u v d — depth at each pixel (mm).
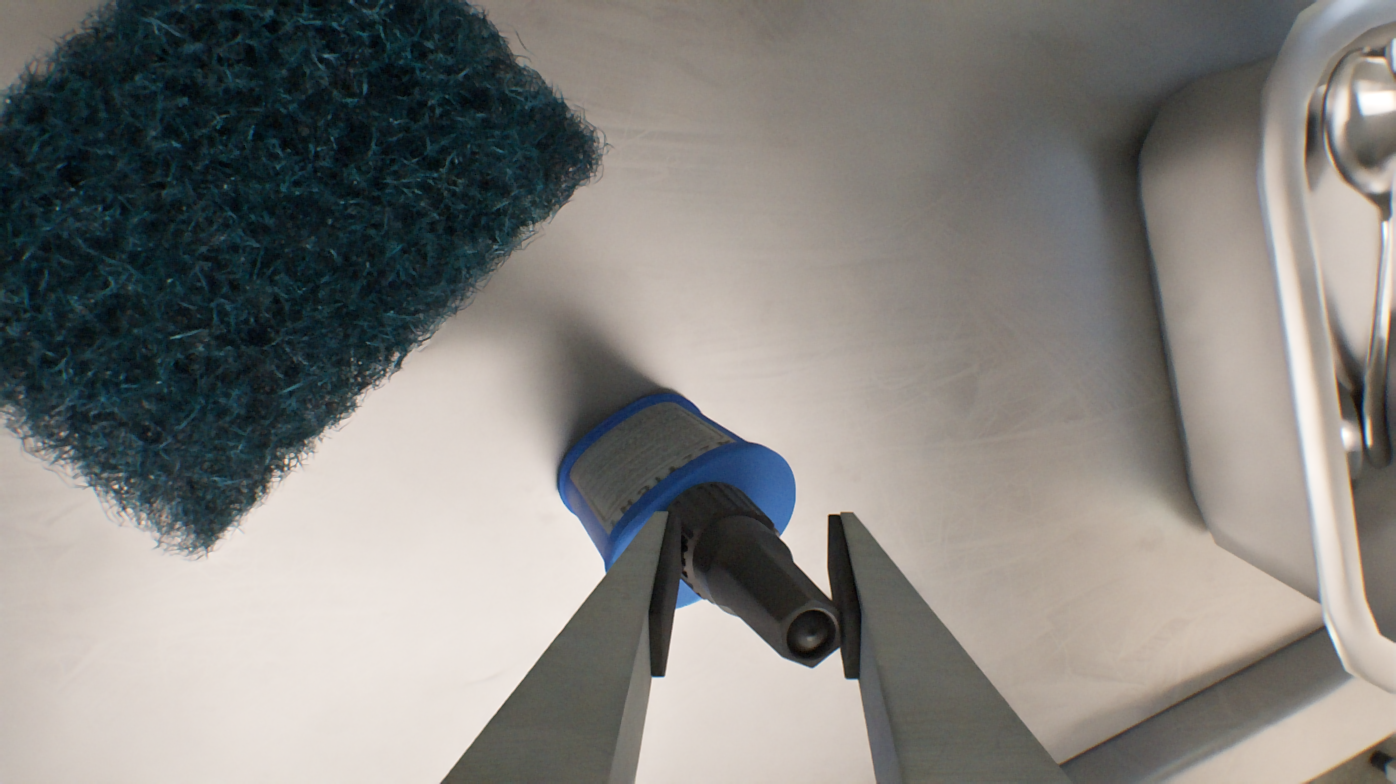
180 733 209
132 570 202
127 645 203
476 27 199
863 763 262
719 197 228
